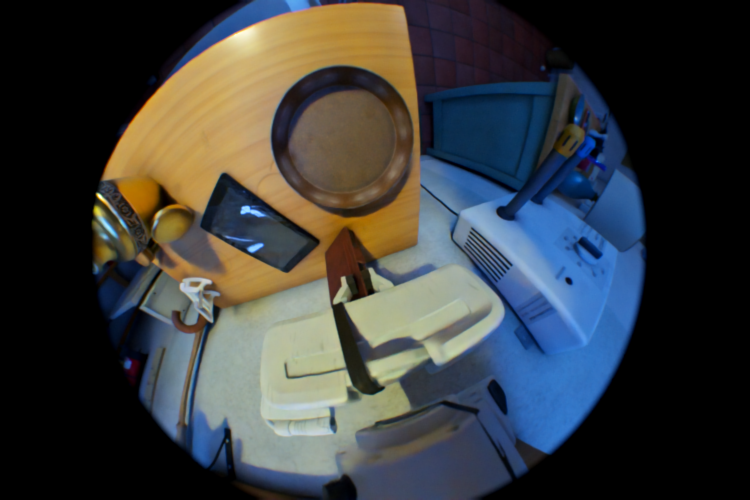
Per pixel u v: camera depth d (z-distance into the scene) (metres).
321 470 0.068
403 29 0.067
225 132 0.099
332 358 0.078
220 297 0.270
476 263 0.266
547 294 0.117
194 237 0.158
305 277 0.311
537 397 0.077
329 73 0.088
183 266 0.176
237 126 0.101
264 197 0.172
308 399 0.054
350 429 0.120
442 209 0.437
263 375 0.065
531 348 0.131
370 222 0.262
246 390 0.157
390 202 0.244
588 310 0.069
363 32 0.067
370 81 0.103
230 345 0.227
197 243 0.166
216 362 0.192
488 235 0.216
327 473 0.065
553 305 0.106
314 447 0.097
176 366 0.158
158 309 0.199
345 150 0.163
